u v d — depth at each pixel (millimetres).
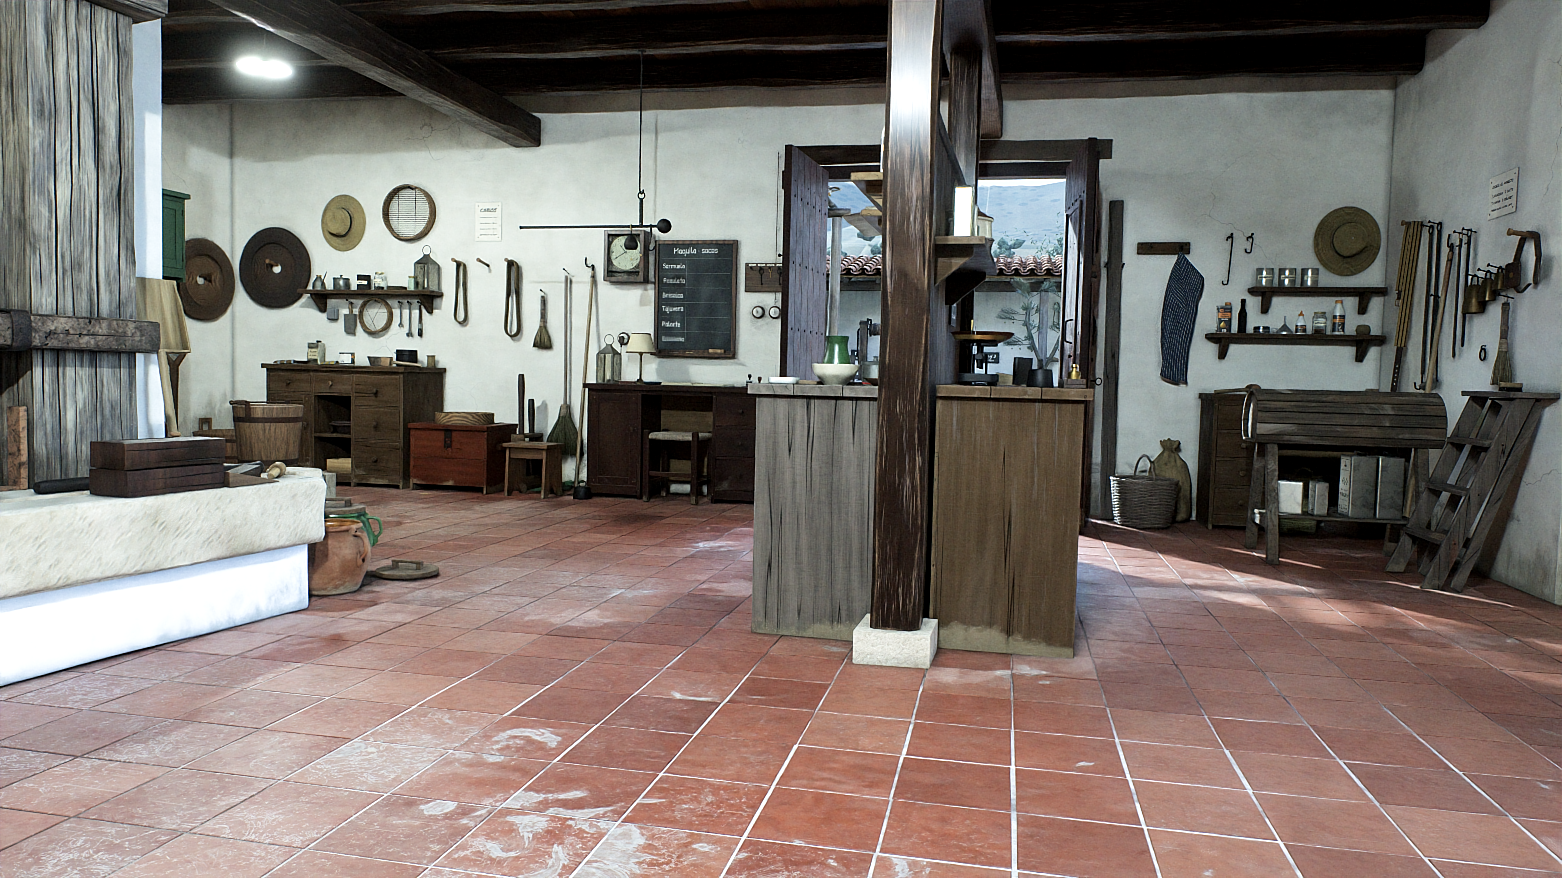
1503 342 4675
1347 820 2065
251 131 7894
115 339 3195
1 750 2257
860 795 2134
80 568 2803
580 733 2453
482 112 6582
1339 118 6299
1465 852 1934
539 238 7442
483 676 2885
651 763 2275
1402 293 5726
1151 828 2010
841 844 1904
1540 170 4480
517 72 6747
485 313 7560
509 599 3852
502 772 2204
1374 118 6258
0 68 3050
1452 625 3805
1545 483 4338
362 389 7211
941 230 3896
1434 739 2557
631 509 6433
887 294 3074
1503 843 1977
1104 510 6480
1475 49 5161
